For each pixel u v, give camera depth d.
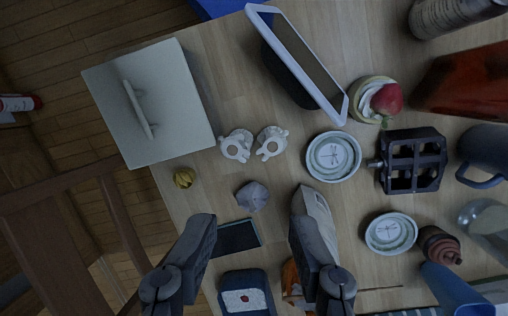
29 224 0.371
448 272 0.385
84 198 1.247
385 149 0.358
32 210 0.376
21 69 1.057
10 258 0.950
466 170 0.340
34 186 0.376
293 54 0.239
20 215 0.360
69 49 1.018
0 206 0.332
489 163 0.301
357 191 0.390
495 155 0.291
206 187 0.404
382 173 0.370
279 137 0.285
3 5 0.980
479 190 0.377
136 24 0.972
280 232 0.423
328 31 0.321
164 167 0.397
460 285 0.357
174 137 0.298
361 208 0.399
